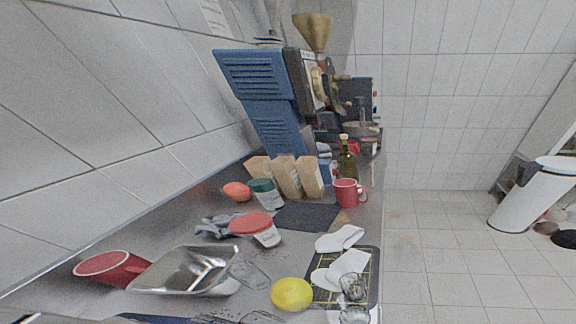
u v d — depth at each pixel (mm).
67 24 341
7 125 292
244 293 394
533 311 1150
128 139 430
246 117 786
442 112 1612
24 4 302
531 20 1167
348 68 1392
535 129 1585
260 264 454
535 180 1289
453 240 1635
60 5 335
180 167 542
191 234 539
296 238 524
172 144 521
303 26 764
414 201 2129
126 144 427
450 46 1276
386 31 1229
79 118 360
